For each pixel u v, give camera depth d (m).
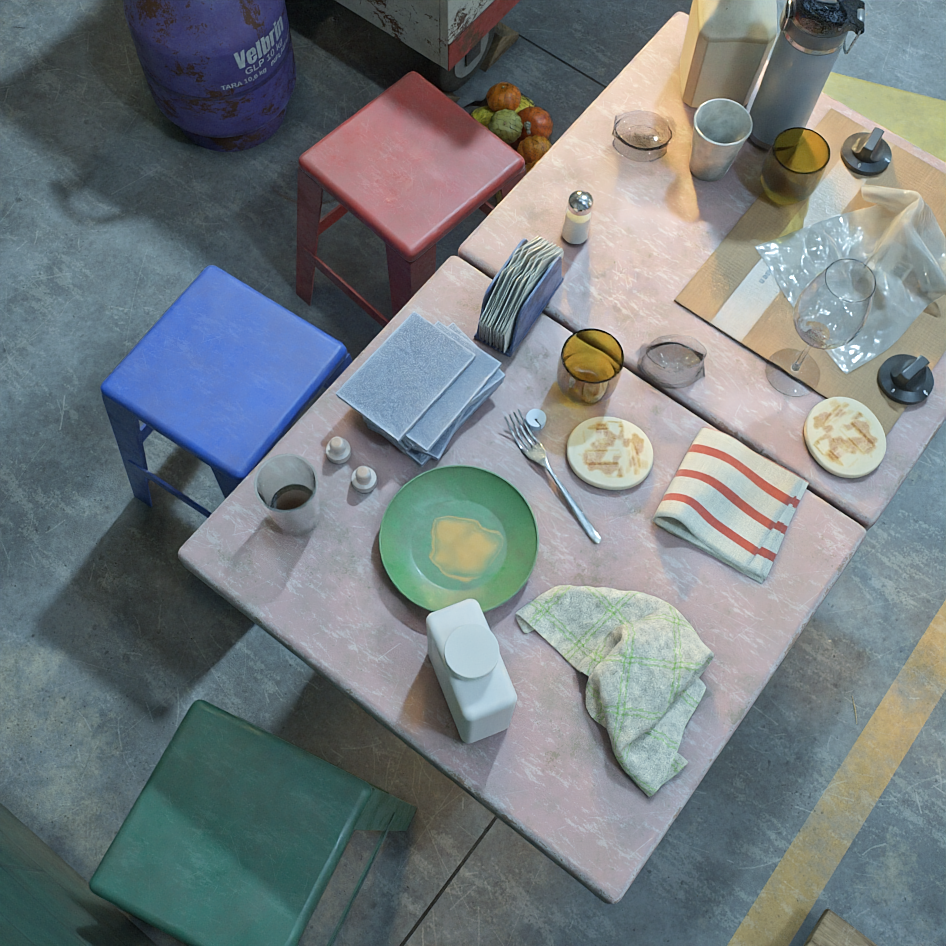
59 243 2.395
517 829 1.274
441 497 1.411
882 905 1.914
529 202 1.590
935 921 1.905
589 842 1.261
